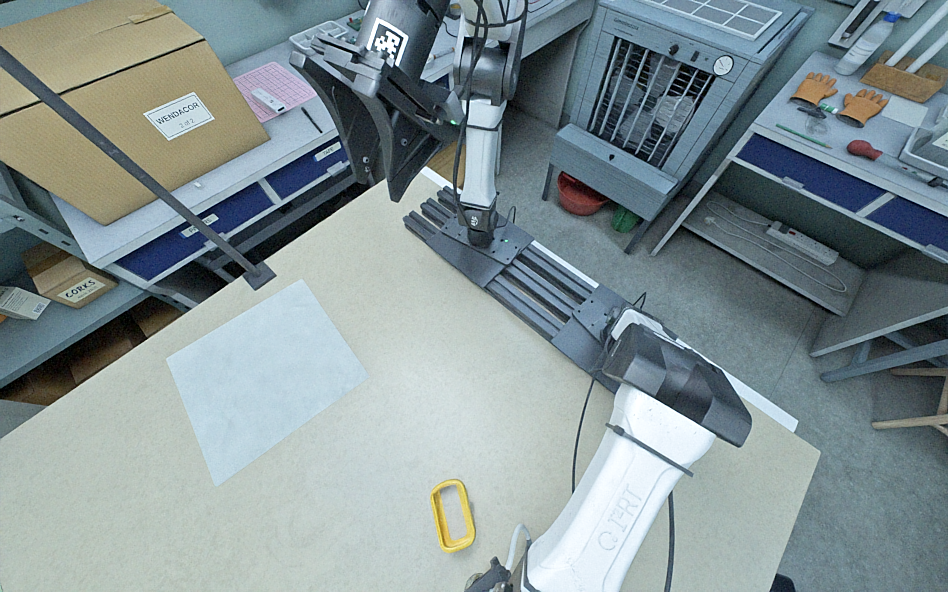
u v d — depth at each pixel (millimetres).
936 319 1516
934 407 1377
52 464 616
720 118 1155
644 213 1499
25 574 539
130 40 741
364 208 922
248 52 1220
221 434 640
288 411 660
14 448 630
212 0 1073
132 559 548
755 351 1495
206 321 756
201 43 755
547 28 1486
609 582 233
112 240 807
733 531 565
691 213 1735
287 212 1205
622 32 1192
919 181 900
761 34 1059
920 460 1282
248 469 612
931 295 1129
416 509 581
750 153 1102
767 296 1631
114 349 1222
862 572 1119
